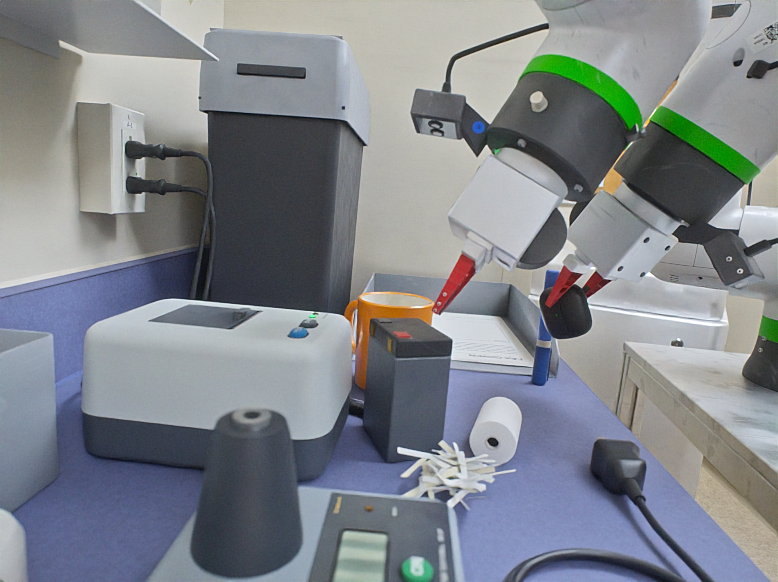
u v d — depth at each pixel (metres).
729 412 0.632
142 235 0.696
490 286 0.957
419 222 0.956
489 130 0.413
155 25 0.430
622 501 0.375
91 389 0.364
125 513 0.320
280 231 0.645
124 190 0.574
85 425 0.372
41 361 0.325
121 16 0.412
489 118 0.920
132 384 0.360
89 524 0.307
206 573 0.214
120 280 0.605
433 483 0.347
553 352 0.654
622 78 0.371
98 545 0.290
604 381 1.280
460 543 0.316
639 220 0.473
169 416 0.360
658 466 0.433
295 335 0.368
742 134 0.419
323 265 0.653
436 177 0.941
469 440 0.455
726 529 1.918
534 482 0.393
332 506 0.266
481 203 0.392
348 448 0.424
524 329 0.820
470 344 0.745
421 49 0.905
